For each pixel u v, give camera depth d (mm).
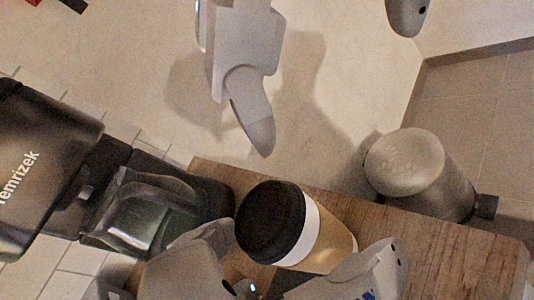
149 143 600
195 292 94
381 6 1111
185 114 653
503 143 979
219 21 86
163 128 624
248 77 102
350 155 1048
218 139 709
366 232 242
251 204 210
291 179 872
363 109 1080
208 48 106
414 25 146
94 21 533
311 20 882
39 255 498
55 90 497
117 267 577
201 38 142
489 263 171
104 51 546
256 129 121
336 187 1010
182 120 649
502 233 860
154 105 609
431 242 201
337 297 99
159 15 604
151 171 483
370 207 251
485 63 1176
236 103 108
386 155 867
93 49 535
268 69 107
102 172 436
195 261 112
